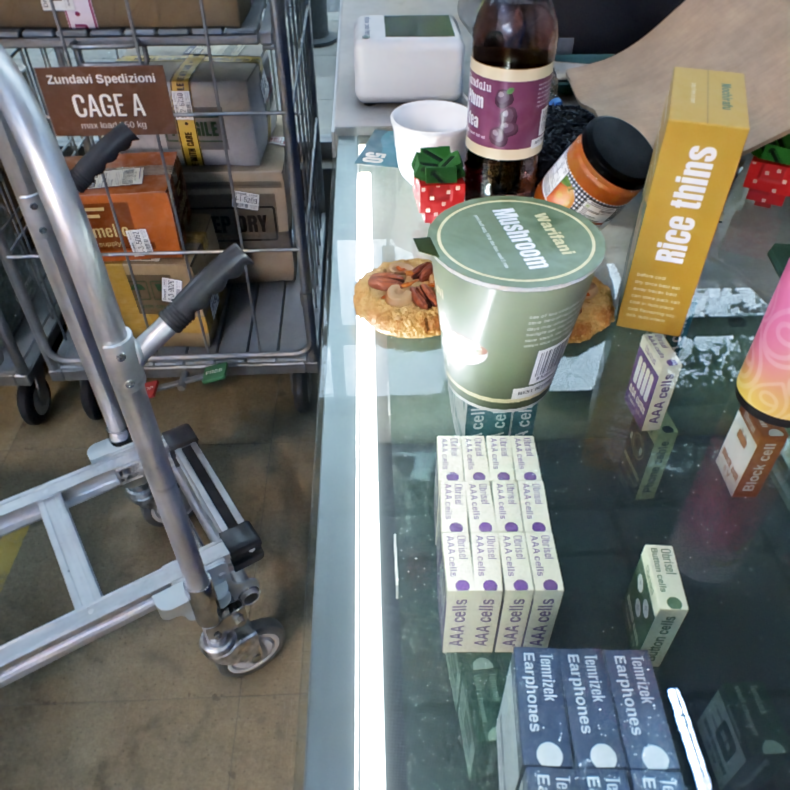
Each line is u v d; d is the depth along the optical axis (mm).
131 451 1273
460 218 421
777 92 629
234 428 1707
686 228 455
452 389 465
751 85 651
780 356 414
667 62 764
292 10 1377
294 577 1406
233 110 1532
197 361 1585
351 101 833
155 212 1412
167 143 1582
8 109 630
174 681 1252
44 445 1666
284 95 1172
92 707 1219
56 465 1620
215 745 1173
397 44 773
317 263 1885
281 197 1653
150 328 758
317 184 1930
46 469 1612
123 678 1256
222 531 1152
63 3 1136
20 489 1569
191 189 1630
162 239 1453
